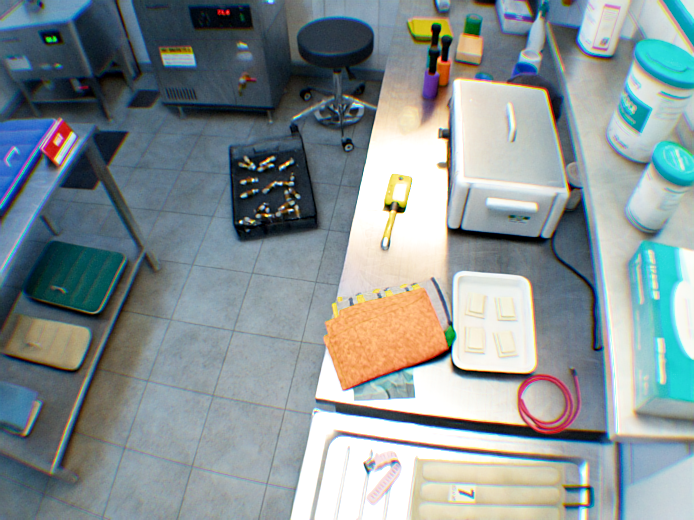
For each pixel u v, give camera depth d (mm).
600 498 839
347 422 969
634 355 520
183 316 2155
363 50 2368
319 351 2039
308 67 3124
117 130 2951
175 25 2364
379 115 1496
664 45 629
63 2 2679
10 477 1709
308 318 2131
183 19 2328
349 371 1003
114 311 1948
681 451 625
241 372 1995
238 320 2136
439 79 1554
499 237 1209
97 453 1791
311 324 2114
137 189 2629
